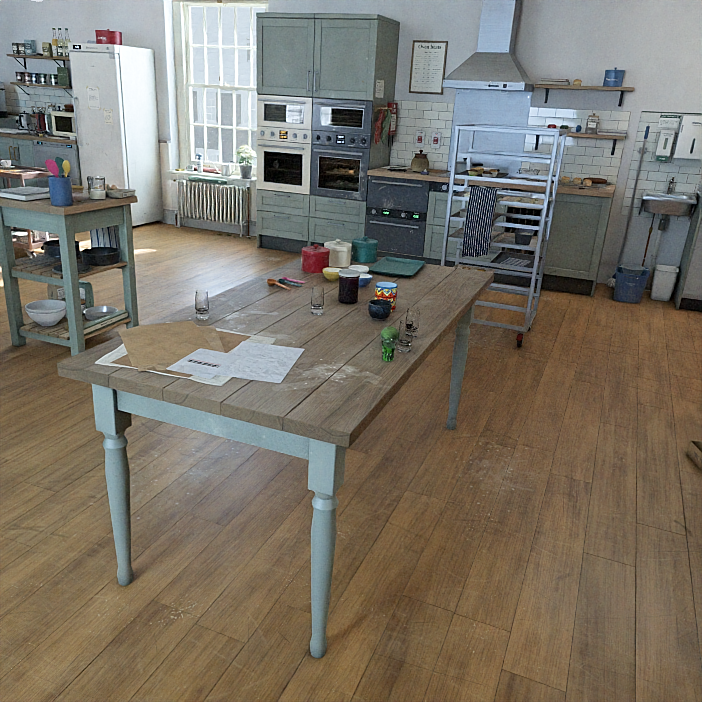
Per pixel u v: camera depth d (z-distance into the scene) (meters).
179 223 7.740
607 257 6.227
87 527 2.488
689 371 4.288
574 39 5.787
